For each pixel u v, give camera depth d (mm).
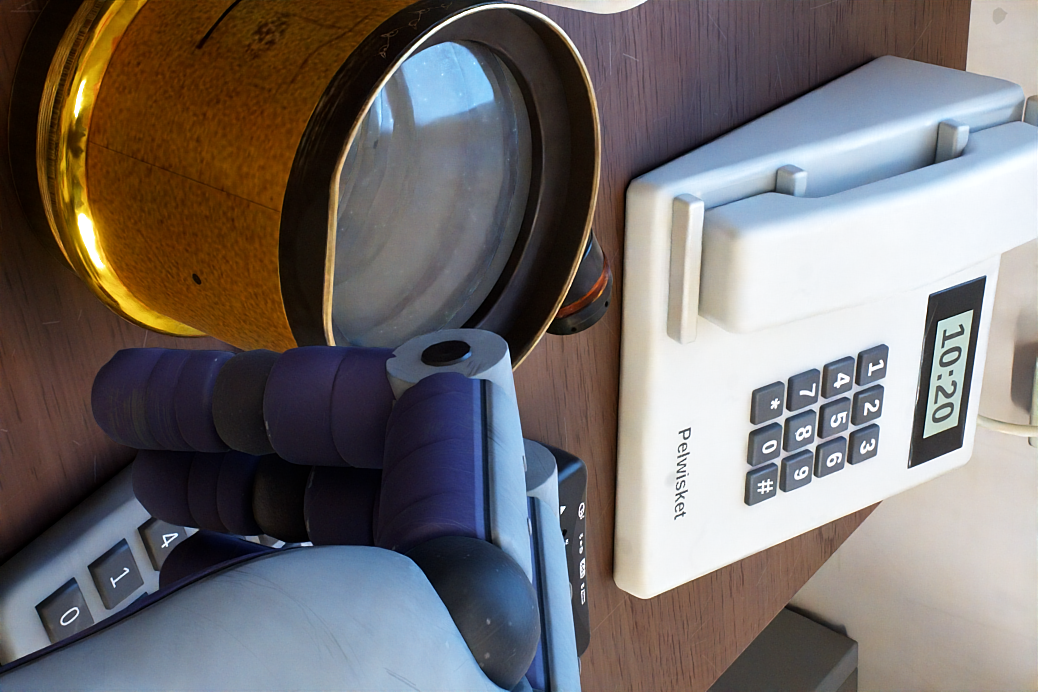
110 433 243
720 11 659
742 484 720
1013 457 974
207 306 396
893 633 1108
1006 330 935
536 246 436
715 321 646
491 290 433
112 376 241
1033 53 845
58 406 457
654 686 785
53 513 467
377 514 239
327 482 242
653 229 638
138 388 238
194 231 382
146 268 403
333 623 165
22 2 412
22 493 456
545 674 197
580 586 655
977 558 1029
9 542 458
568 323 585
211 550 257
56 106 398
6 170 422
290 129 363
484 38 395
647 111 639
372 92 356
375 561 174
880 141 687
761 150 664
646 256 644
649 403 671
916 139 699
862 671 1145
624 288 658
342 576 170
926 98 717
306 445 230
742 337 685
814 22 719
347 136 355
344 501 241
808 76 729
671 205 633
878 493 778
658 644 776
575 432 666
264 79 372
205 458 250
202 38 386
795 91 724
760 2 680
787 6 698
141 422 239
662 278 646
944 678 1098
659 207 633
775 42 699
